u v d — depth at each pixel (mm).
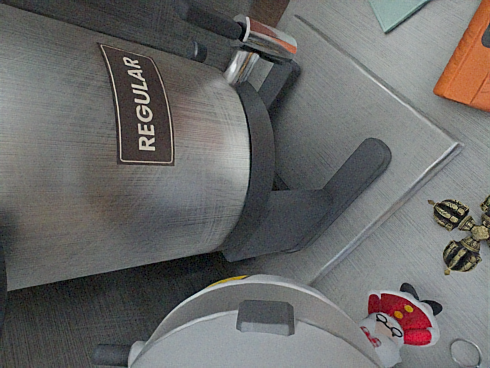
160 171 219
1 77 162
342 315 91
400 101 350
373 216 376
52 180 176
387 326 275
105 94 197
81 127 184
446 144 320
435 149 328
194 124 238
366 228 383
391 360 267
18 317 299
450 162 343
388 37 385
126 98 205
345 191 379
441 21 345
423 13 357
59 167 177
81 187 187
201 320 77
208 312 79
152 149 213
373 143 353
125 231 220
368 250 411
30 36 183
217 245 311
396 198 357
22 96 166
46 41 188
